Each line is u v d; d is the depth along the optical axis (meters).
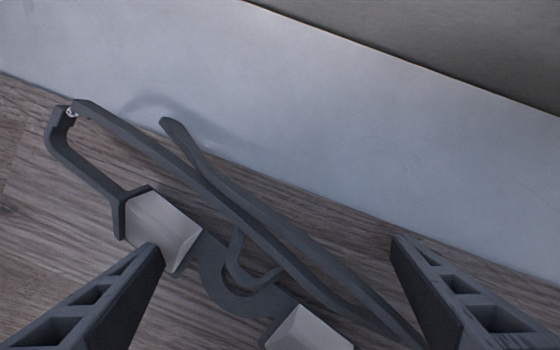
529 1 0.094
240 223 0.082
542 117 0.108
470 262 0.107
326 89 0.110
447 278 0.079
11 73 0.114
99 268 0.112
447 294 0.070
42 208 0.112
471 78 0.155
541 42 0.110
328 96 0.110
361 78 0.110
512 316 0.064
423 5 0.114
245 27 0.111
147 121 0.113
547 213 0.108
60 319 0.067
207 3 0.111
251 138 0.112
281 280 0.109
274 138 0.111
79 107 0.086
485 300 0.068
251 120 0.111
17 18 0.114
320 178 0.111
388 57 0.109
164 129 0.103
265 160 0.112
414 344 0.078
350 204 0.111
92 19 0.113
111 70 0.113
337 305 0.084
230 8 0.111
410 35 0.137
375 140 0.110
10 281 0.113
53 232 0.112
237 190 0.083
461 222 0.110
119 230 0.102
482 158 0.109
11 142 0.112
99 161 0.111
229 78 0.111
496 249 0.109
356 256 0.108
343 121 0.110
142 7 0.112
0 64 0.114
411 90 0.109
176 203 0.110
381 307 0.078
